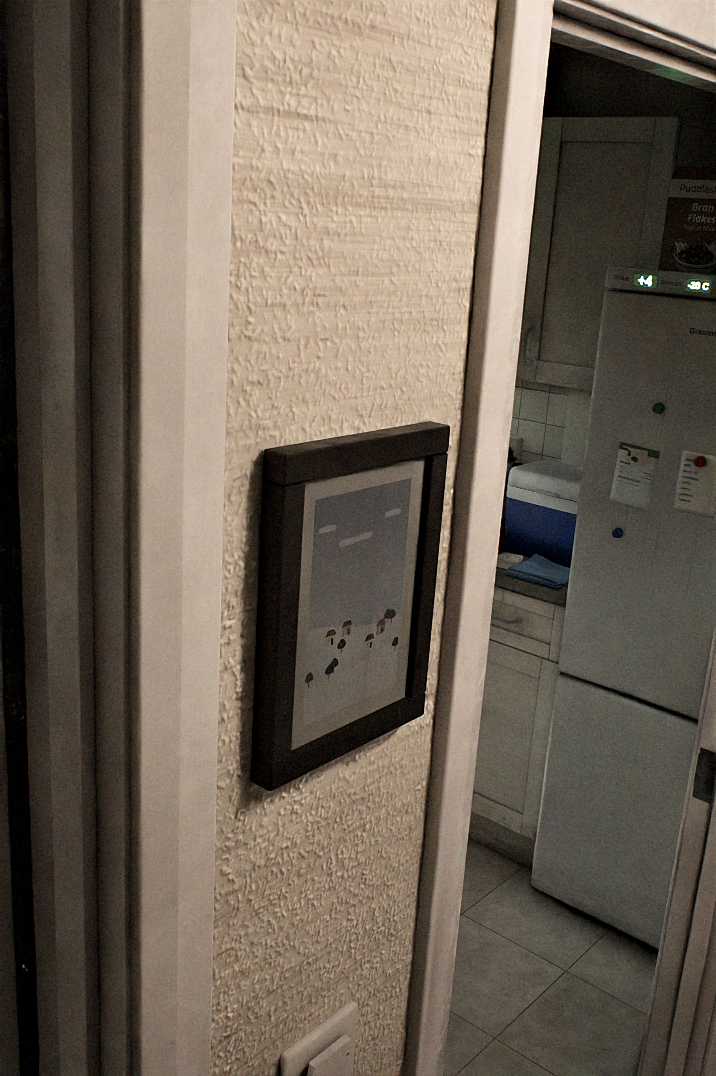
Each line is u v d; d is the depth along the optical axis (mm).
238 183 590
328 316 671
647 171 2744
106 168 537
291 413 666
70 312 559
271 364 643
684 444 2479
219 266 573
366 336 704
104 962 682
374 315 705
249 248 608
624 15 845
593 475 2649
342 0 617
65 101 530
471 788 937
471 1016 2562
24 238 595
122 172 531
